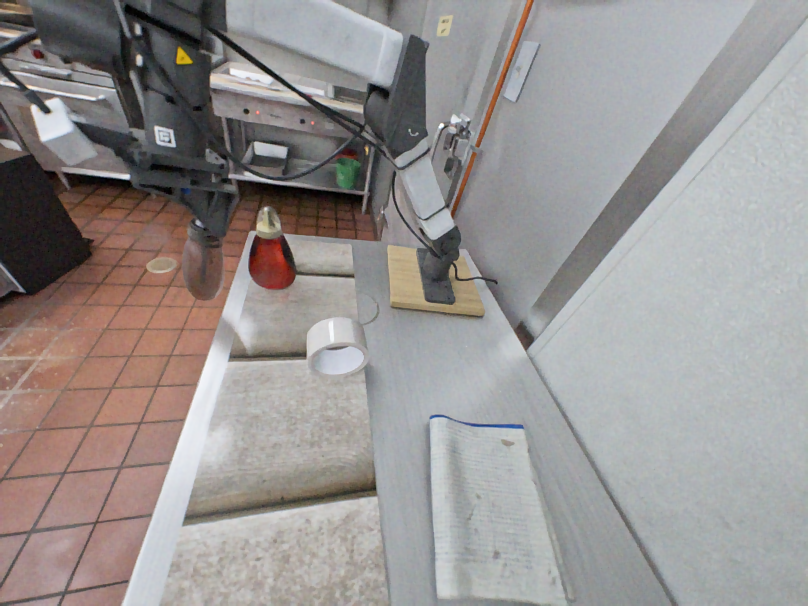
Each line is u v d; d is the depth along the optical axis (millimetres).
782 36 303
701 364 362
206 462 360
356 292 643
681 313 383
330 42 321
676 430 384
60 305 1432
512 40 747
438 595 311
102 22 251
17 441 1026
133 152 302
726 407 339
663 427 399
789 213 298
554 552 357
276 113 2029
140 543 909
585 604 339
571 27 569
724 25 351
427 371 530
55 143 251
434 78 1266
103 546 889
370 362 519
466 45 989
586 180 526
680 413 381
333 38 320
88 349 1307
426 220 551
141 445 1091
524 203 684
